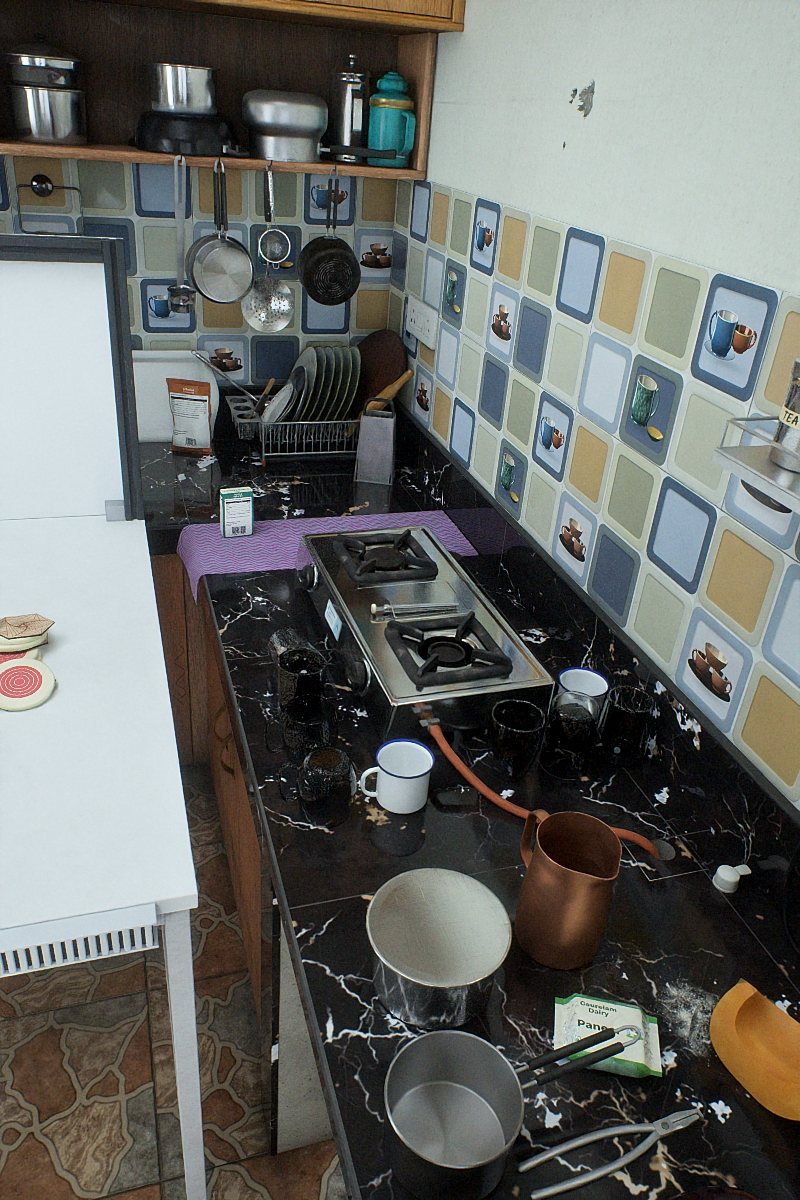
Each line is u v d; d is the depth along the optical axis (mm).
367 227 2549
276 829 1277
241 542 2070
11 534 1835
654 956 1134
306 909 1156
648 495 1453
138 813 1168
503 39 1819
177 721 2435
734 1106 968
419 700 1404
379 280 2634
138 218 2363
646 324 1416
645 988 1091
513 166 1825
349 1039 1002
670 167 1334
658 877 1253
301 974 1071
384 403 2489
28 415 1800
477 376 2081
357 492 2389
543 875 1056
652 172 1377
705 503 1312
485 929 1028
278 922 1310
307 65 2302
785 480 965
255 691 1565
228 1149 1626
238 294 2256
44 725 1309
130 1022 1829
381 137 2240
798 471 985
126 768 1242
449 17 1988
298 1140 1624
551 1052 921
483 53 1914
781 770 1207
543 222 1710
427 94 2192
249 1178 1585
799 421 967
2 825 1131
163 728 1325
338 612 1645
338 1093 946
